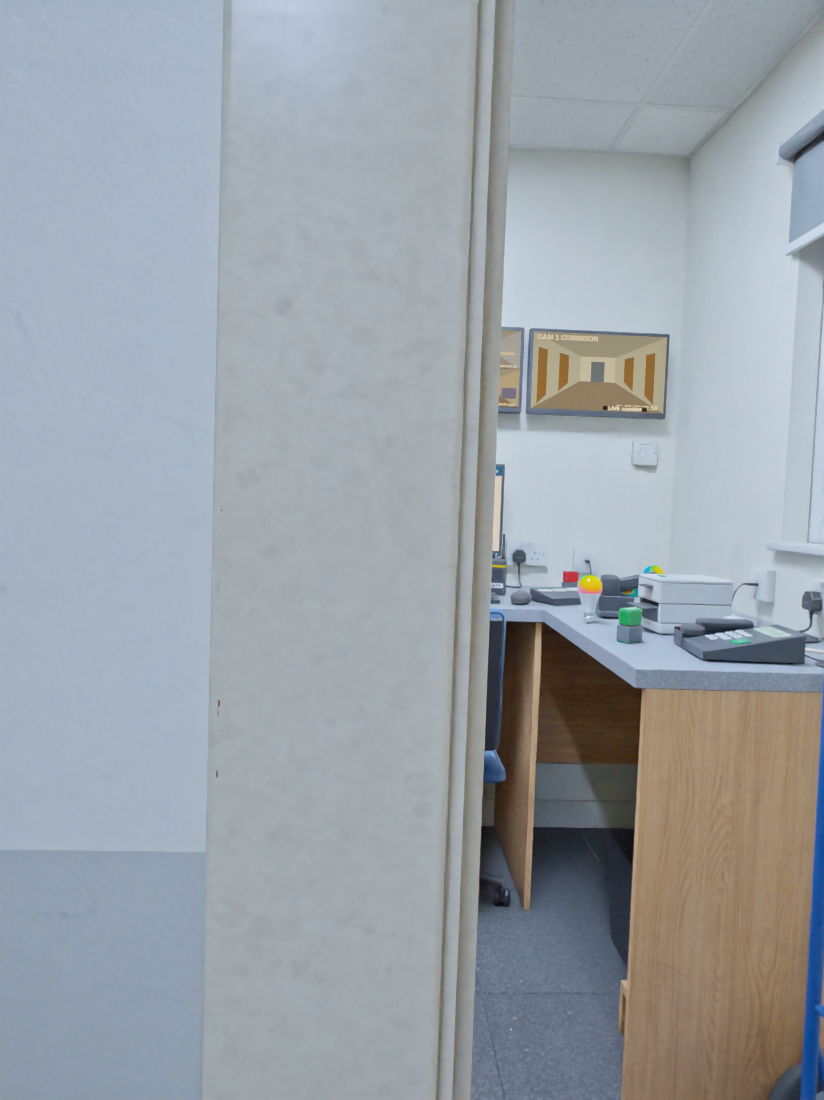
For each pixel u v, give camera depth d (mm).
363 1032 211
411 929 210
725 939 1497
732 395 2409
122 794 219
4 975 220
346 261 199
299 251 198
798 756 1483
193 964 223
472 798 272
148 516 215
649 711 1464
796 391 2070
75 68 208
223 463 200
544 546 2821
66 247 210
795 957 1505
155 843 220
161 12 208
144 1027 223
